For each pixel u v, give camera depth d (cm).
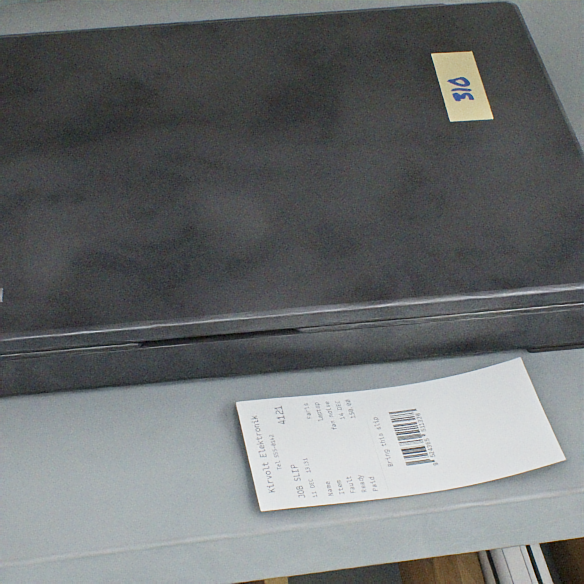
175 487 58.4
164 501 57.8
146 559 56.7
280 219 64.9
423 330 62.0
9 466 59.3
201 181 67.0
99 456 59.6
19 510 57.6
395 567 99.2
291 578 98.6
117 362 61.1
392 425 60.6
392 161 68.0
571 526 59.4
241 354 61.6
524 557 71.4
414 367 63.2
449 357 63.6
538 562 71.0
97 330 59.9
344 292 61.3
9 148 69.0
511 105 71.2
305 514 57.3
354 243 63.7
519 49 74.8
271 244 63.7
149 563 56.9
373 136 69.4
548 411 61.2
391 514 57.3
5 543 56.4
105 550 56.1
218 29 76.5
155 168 67.7
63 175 67.4
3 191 66.6
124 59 74.5
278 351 61.7
